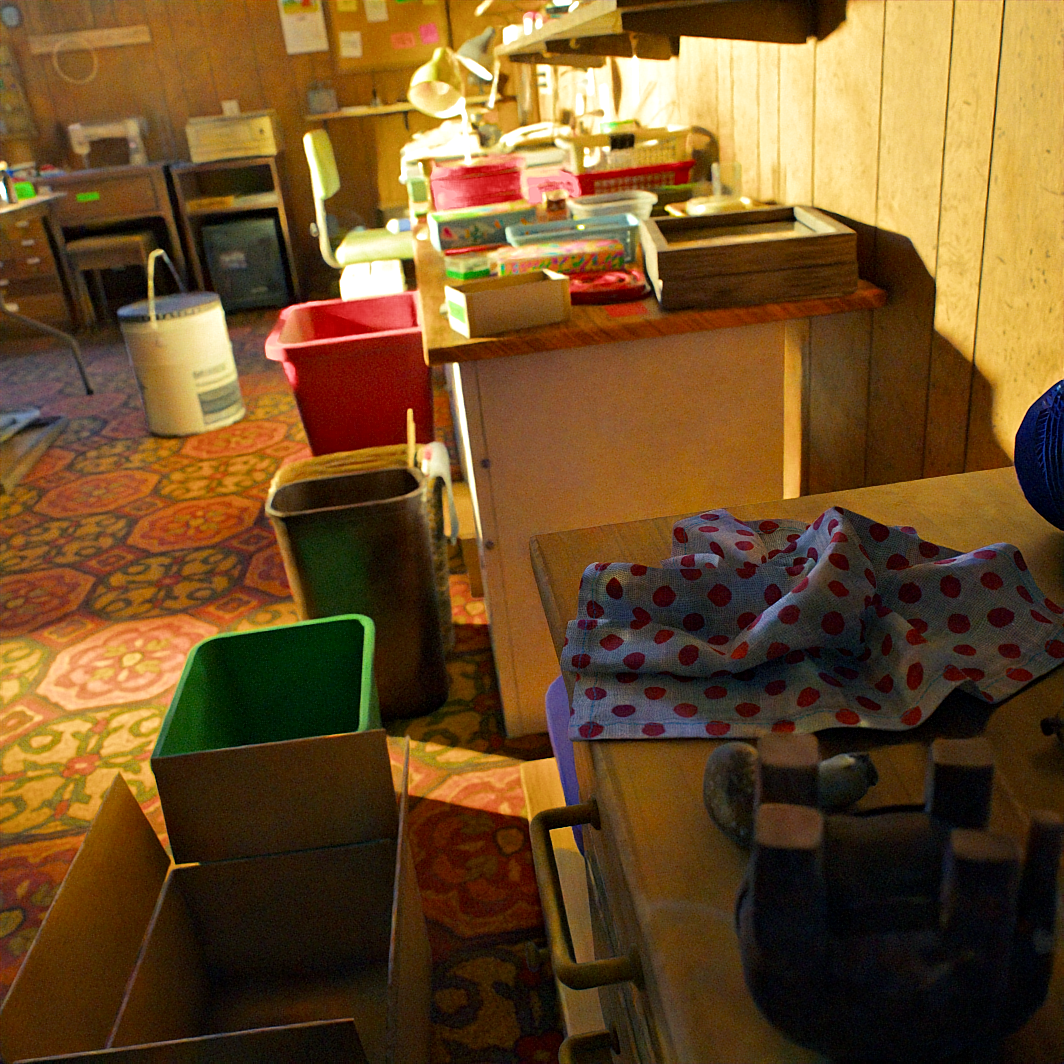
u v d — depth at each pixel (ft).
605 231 5.503
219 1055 2.492
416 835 4.616
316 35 16.541
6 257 16.073
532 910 4.129
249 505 8.687
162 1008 3.408
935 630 1.413
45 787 5.246
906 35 3.978
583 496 4.713
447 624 5.955
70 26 16.090
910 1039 0.763
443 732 5.333
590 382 4.489
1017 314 3.498
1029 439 1.570
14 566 7.983
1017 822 1.067
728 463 4.735
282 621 6.668
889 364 4.544
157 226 17.468
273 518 4.900
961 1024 0.749
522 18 16.374
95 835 3.217
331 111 16.573
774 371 4.575
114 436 11.032
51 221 15.847
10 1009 2.605
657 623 1.487
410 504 4.942
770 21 4.780
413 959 3.452
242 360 13.761
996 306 3.620
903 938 0.744
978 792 0.804
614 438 4.613
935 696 1.217
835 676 1.320
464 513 6.820
